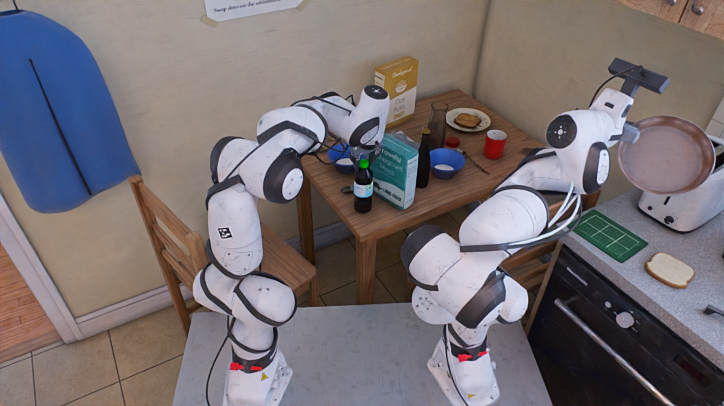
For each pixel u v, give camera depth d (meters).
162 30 1.638
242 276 1.105
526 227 0.894
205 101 1.856
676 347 1.251
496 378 1.414
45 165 1.581
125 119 1.745
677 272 1.295
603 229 1.430
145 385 2.029
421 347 1.489
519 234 0.886
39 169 1.588
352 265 2.549
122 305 2.201
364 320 1.561
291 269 1.920
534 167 1.112
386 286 2.445
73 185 1.657
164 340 2.194
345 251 2.624
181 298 1.999
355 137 1.343
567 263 1.493
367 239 1.674
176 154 1.922
